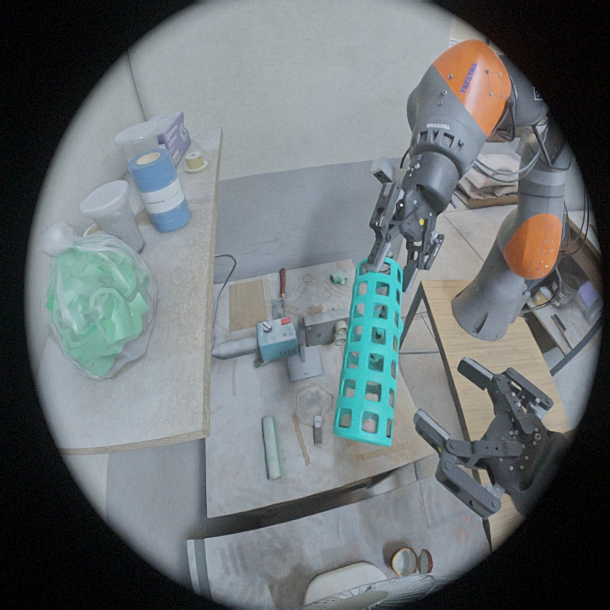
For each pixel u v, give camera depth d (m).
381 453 0.618
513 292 0.814
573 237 1.178
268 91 0.620
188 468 0.547
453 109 0.310
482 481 0.654
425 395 1.504
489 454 0.204
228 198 0.797
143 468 0.381
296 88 0.630
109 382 0.211
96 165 0.374
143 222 0.360
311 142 0.739
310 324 0.649
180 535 0.431
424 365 1.623
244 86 0.599
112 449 0.185
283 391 0.719
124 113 0.477
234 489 0.572
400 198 0.335
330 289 0.949
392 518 0.486
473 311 0.922
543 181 0.563
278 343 0.637
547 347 1.661
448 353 0.909
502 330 0.911
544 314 1.537
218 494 0.564
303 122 0.695
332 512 0.497
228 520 0.718
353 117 0.714
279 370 0.758
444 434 0.229
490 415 0.768
